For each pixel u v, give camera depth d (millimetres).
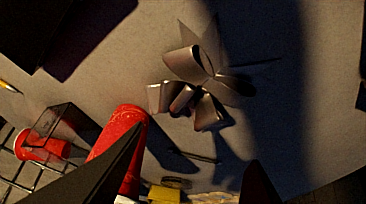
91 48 157
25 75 206
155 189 554
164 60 146
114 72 178
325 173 325
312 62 133
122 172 70
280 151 263
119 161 59
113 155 58
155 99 167
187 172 406
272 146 253
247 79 159
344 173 320
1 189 922
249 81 161
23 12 107
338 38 112
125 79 184
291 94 165
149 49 150
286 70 144
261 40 127
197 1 113
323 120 189
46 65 184
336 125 193
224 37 131
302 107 177
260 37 126
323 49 122
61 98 235
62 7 103
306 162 287
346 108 167
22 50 137
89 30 142
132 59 161
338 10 97
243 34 126
